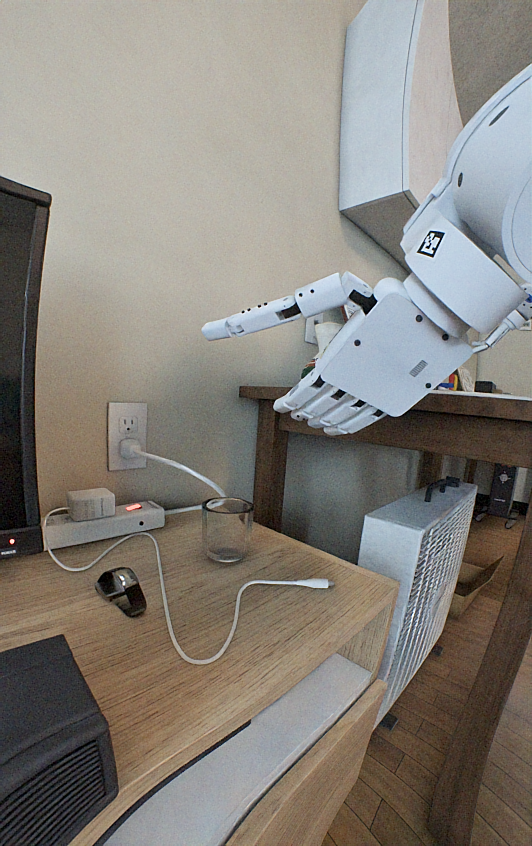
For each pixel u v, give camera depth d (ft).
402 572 1.731
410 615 1.827
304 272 2.613
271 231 2.292
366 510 4.043
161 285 1.782
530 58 4.182
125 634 0.873
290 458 2.820
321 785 0.996
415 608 1.861
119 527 1.517
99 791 0.405
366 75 2.439
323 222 2.699
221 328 0.794
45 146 1.209
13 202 0.732
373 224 2.997
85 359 1.563
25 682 0.447
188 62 1.583
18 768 0.329
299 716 1.066
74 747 0.368
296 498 2.964
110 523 1.482
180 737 0.565
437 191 0.559
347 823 1.419
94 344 1.582
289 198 2.366
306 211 2.525
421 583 1.832
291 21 2.074
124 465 1.782
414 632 2.007
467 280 0.487
